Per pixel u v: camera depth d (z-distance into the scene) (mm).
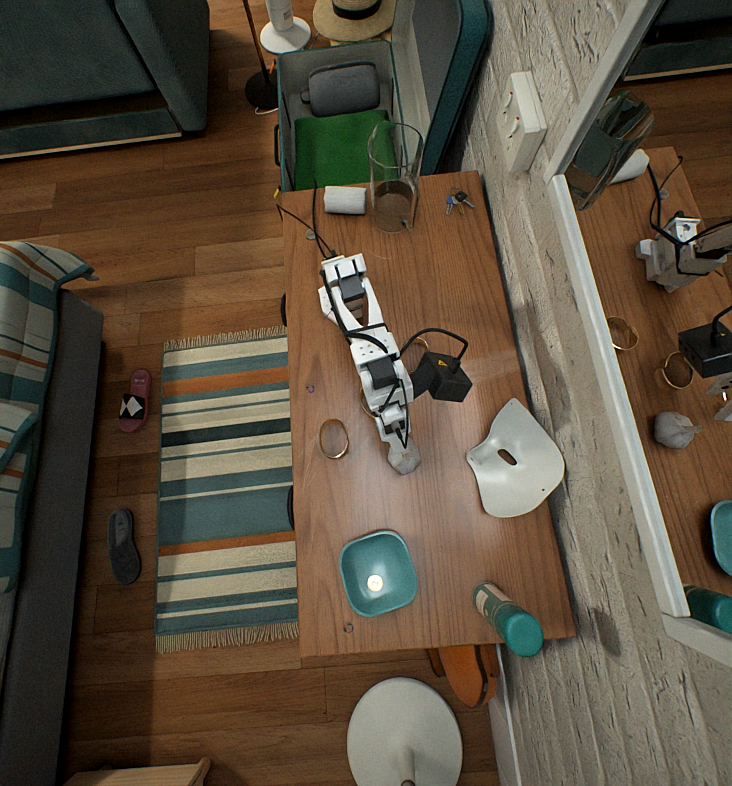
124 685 1320
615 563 487
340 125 1153
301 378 712
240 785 1225
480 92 791
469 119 879
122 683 1322
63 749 1280
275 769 1231
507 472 633
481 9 682
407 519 635
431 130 865
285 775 1225
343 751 1233
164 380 1607
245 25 2162
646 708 451
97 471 1526
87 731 1290
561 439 593
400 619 596
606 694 535
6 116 1962
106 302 1732
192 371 1608
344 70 1136
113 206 1875
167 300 1717
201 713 1284
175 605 1370
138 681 1321
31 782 1086
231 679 1306
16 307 1153
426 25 961
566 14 472
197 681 1310
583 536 555
